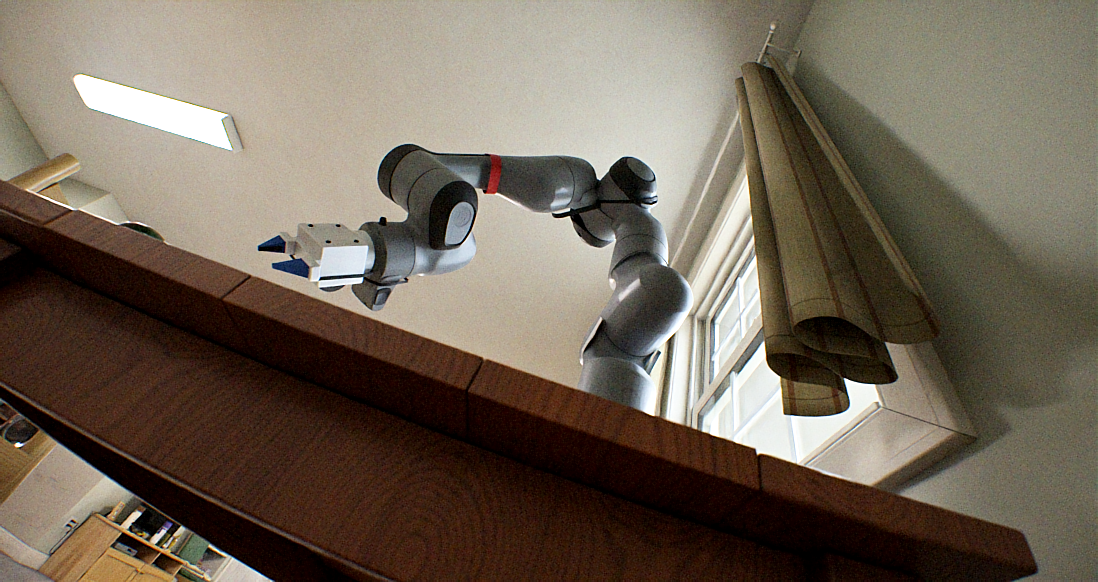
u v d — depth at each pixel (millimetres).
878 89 670
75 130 2578
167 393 238
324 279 504
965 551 190
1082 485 237
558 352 2609
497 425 229
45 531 3007
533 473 244
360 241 532
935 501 344
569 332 2459
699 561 222
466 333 2752
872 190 605
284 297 238
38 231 252
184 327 273
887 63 662
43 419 330
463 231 621
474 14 1486
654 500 236
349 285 2780
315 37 1705
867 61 739
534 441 229
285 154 2181
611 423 214
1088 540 223
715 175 1625
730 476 202
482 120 1749
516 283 2319
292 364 256
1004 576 194
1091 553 218
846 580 207
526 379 225
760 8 1246
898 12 668
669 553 223
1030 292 316
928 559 201
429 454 242
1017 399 301
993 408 319
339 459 230
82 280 280
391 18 1573
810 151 704
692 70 1412
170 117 2158
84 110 2421
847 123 753
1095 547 217
